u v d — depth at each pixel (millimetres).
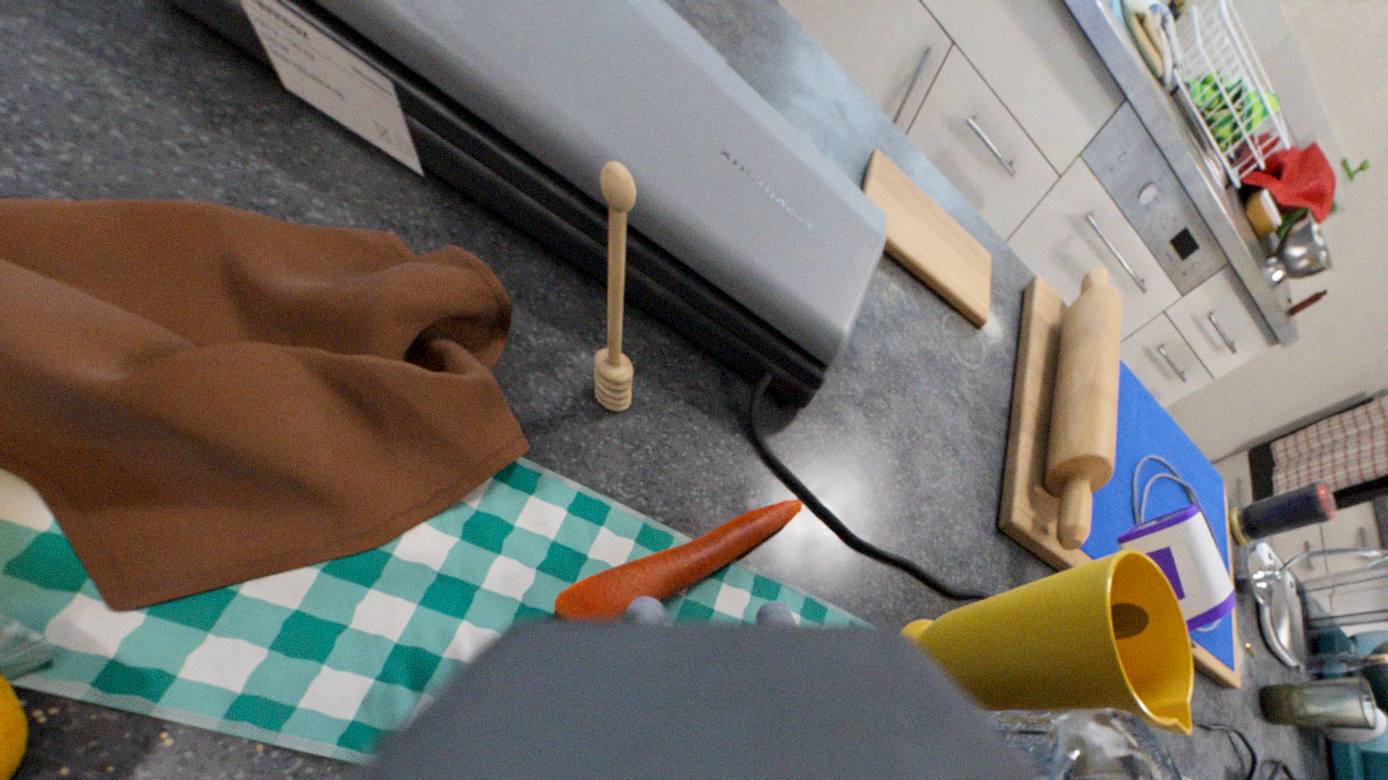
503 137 183
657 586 203
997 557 365
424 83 171
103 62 156
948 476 352
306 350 148
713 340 245
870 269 237
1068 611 177
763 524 241
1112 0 890
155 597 142
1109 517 432
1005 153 1078
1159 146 976
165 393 123
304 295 152
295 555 160
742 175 205
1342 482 1710
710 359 263
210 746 144
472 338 201
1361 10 1000
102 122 153
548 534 205
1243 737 529
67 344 115
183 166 162
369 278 157
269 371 137
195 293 150
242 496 153
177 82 165
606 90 179
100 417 124
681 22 214
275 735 151
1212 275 1187
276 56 169
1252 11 1041
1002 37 910
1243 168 1285
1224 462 2192
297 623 159
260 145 175
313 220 180
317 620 161
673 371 250
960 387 380
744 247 205
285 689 154
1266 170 1144
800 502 266
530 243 222
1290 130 1194
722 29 314
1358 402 1790
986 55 939
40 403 118
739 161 204
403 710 170
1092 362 374
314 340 161
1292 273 1172
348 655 164
